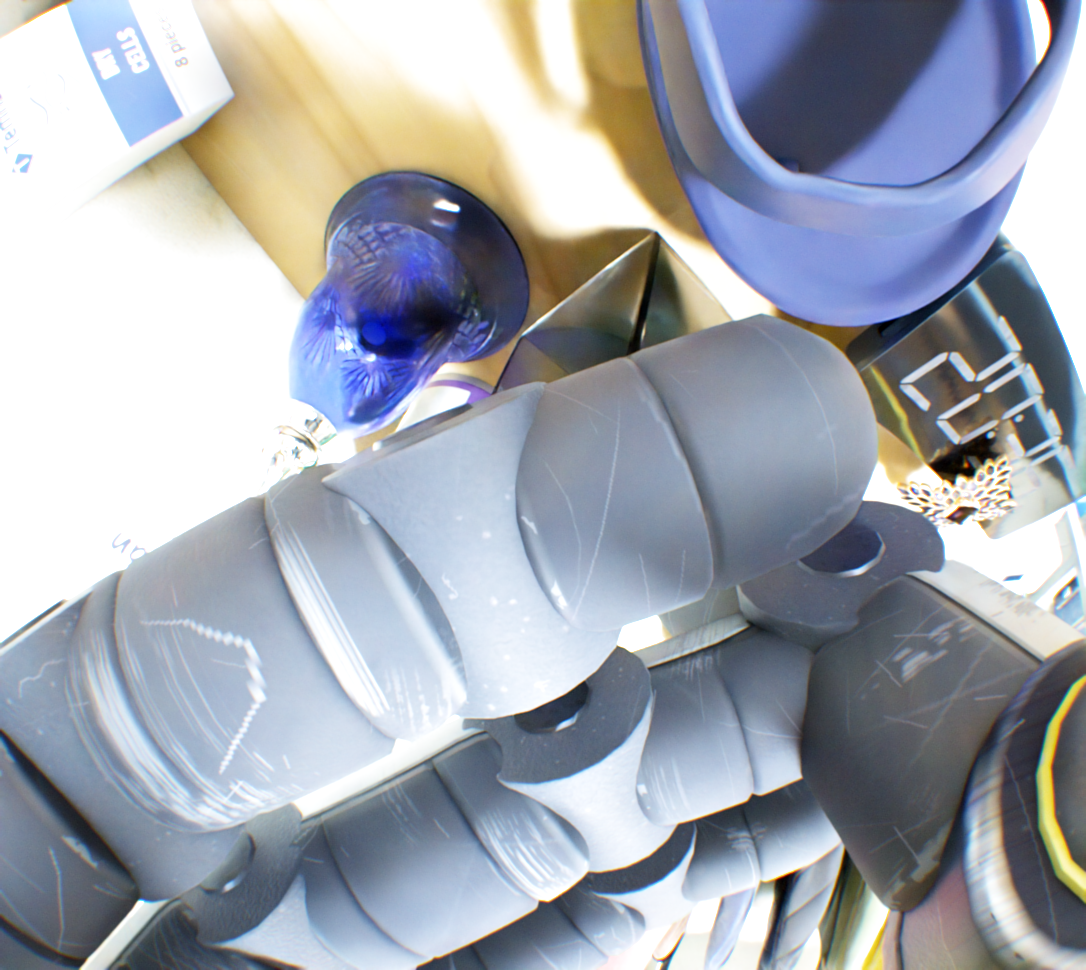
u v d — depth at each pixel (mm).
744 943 730
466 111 114
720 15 54
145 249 131
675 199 124
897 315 93
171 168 131
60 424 106
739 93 68
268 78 105
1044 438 99
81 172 67
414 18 86
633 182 124
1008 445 112
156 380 145
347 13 84
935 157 58
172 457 153
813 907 474
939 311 87
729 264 103
